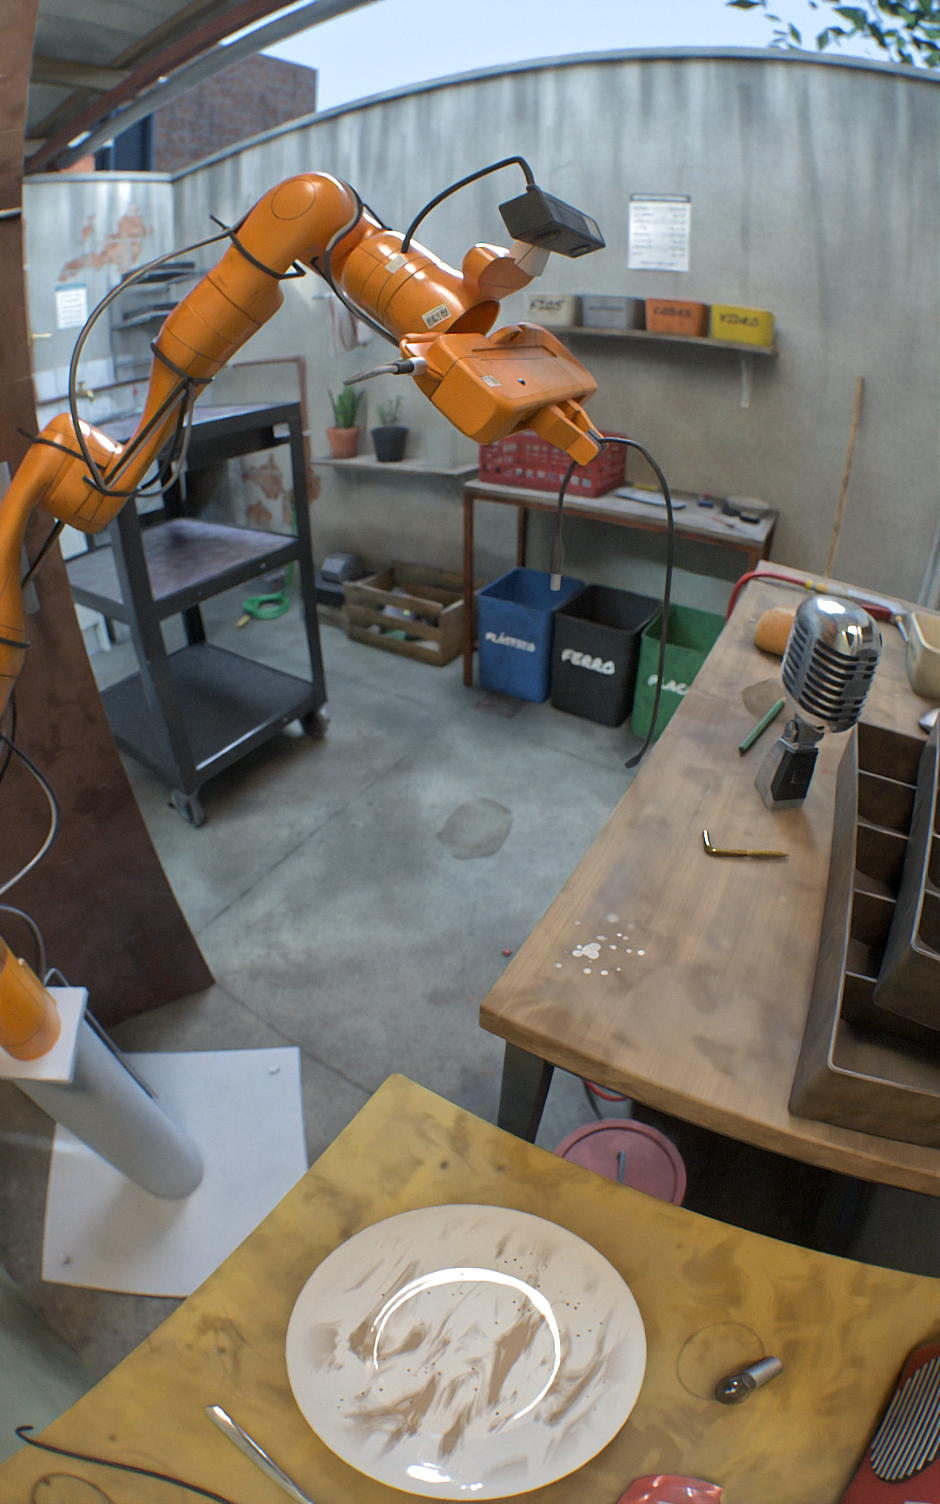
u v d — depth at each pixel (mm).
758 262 1471
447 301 385
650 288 1689
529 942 399
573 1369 236
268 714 1831
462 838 1688
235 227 390
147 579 1292
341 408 2365
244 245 388
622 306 1609
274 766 1939
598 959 386
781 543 1890
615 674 2014
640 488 1956
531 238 324
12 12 276
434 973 1325
